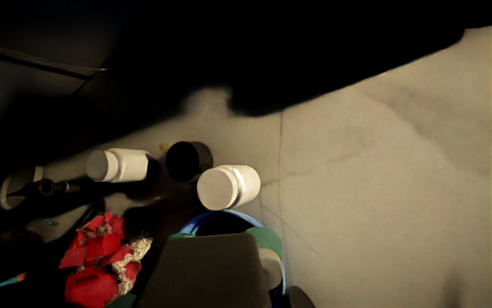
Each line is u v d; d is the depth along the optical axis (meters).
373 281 0.286
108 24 0.404
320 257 0.309
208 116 0.380
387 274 0.280
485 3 0.210
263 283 0.056
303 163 0.322
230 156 0.363
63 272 0.501
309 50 0.323
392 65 0.286
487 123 0.251
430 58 0.272
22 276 0.398
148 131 0.425
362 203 0.293
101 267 0.353
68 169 0.506
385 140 0.286
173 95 0.407
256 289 0.053
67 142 0.511
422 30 0.275
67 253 0.328
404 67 0.281
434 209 0.266
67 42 0.398
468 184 0.255
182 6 0.407
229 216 0.356
